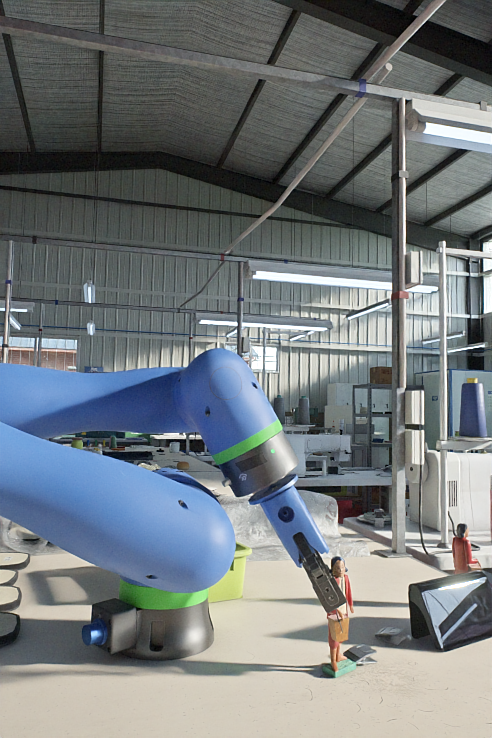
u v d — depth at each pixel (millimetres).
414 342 12590
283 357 11786
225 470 741
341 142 10091
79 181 10976
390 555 1384
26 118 9424
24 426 784
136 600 800
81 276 10842
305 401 3242
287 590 1104
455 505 1763
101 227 11019
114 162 11133
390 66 1449
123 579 822
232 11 7404
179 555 629
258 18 7453
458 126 1579
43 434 808
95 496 617
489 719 643
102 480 629
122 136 10712
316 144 10343
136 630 787
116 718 629
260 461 718
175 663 771
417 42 6917
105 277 10957
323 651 821
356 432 7804
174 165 11442
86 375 835
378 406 11643
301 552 710
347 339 12191
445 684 726
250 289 11695
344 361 12135
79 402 806
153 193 11334
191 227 11484
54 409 793
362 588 1127
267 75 1415
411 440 1408
